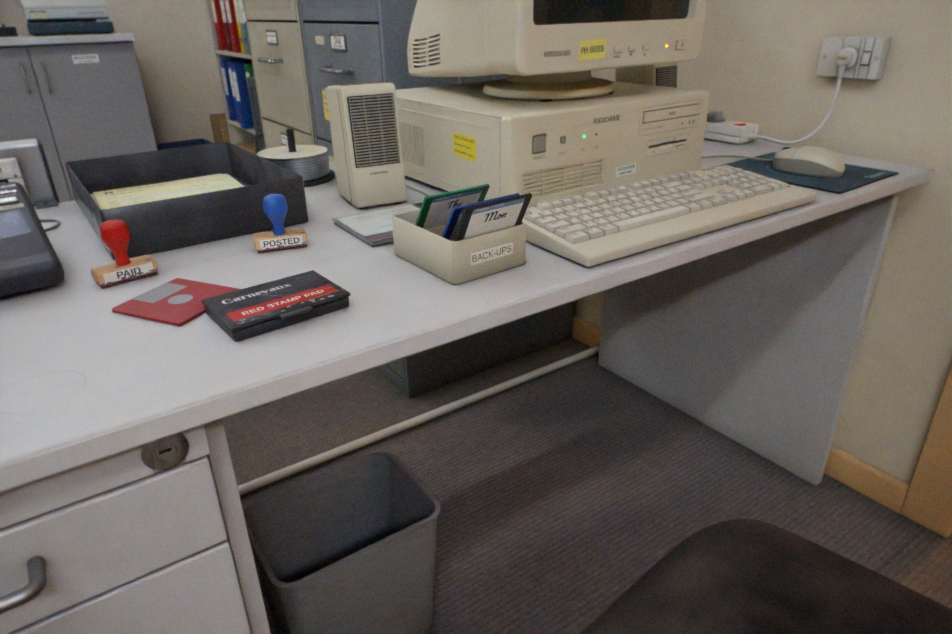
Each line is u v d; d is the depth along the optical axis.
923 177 1.123
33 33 3.044
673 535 1.340
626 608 0.629
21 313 0.663
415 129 1.064
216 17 3.391
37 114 3.062
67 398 0.515
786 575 0.646
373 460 1.141
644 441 1.628
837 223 1.270
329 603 0.941
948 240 1.187
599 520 1.383
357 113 0.926
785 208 0.921
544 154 0.912
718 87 1.485
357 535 1.172
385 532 1.203
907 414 1.329
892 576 1.235
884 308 1.312
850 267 1.271
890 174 1.094
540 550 1.311
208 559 0.579
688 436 1.643
